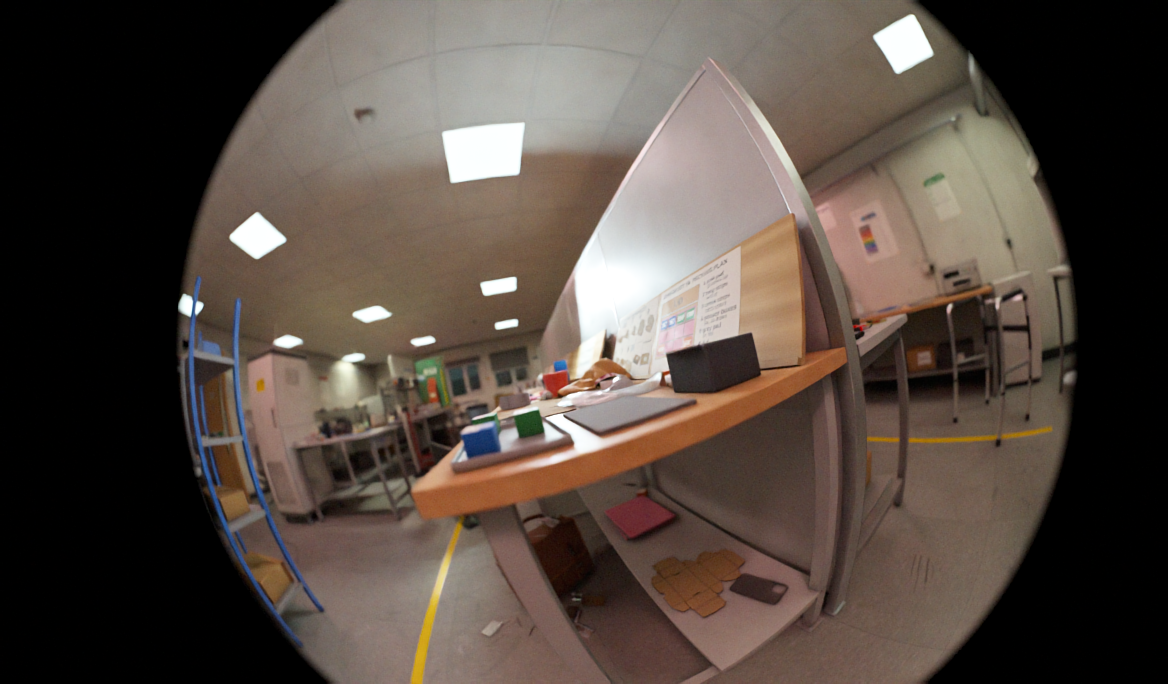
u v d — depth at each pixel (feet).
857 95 3.567
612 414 1.282
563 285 17.055
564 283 16.722
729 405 1.046
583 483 0.807
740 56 3.284
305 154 1.833
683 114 2.305
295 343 8.934
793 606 1.355
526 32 2.297
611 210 4.462
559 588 2.792
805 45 2.525
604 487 5.225
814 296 1.680
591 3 1.963
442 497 0.640
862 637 0.814
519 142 5.122
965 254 3.500
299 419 4.523
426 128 3.534
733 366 1.368
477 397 26.684
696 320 2.499
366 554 3.052
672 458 4.162
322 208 3.537
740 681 1.007
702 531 3.043
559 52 2.956
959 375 4.287
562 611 0.796
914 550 1.377
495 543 0.749
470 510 0.666
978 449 1.746
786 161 1.604
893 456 3.469
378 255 6.946
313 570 1.545
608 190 8.232
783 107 4.797
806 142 6.252
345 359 16.615
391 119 2.787
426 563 3.356
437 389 15.890
